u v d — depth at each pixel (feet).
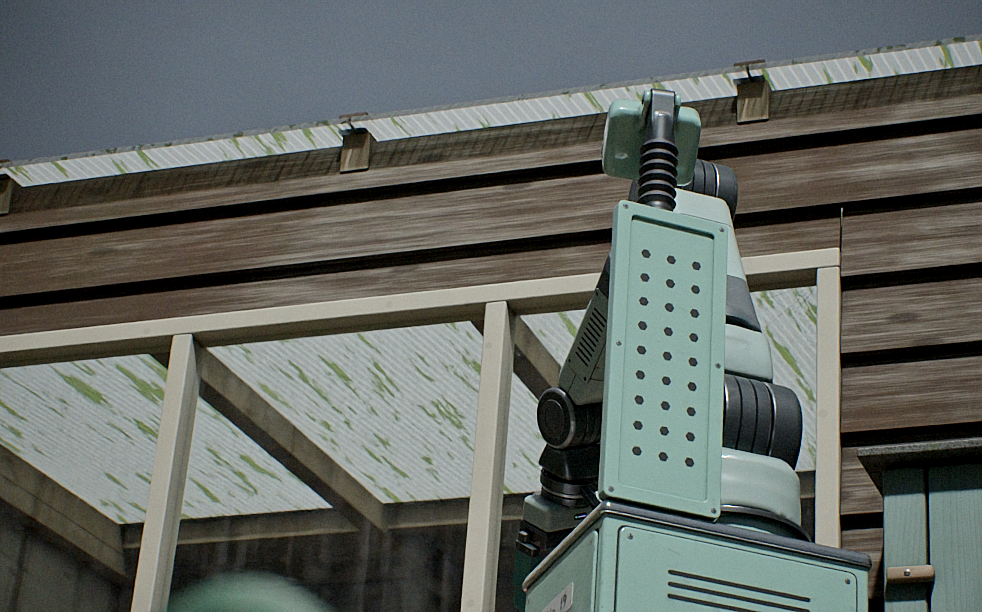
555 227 10.949
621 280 7.072
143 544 10.816
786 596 6.790
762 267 10.475
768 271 10.455
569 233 10.910
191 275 11.494
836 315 10.240
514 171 11.187
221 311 11.350
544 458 8.999
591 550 6.731
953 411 9.865
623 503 6.747
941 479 9.048
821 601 6.824
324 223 11.415
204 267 11.493
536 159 11.171
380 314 11.022
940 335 10.051
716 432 6.950
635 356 6.983
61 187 12.067
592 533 6.756
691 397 6.986
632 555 6.680
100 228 11.870
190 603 1.153
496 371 10.657
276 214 11.548
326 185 11.497
